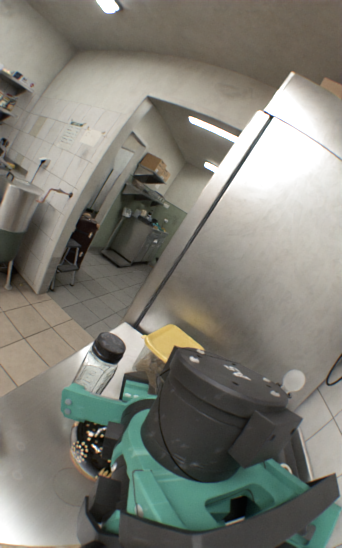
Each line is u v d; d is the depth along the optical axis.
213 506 0.052
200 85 1.254
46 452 0.202
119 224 4.058
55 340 1.478
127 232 4.127
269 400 0.063
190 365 0.075
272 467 0.071
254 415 0.059
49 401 0.288
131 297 3.028
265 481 0.062
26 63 1.158
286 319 0.575
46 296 1.863
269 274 0.580
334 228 0.513
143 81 1.362
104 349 0.254
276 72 0.934
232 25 0.674
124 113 1.432
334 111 0.453
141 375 0.213
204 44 0.977
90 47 1.396
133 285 3.467
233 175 0.587
